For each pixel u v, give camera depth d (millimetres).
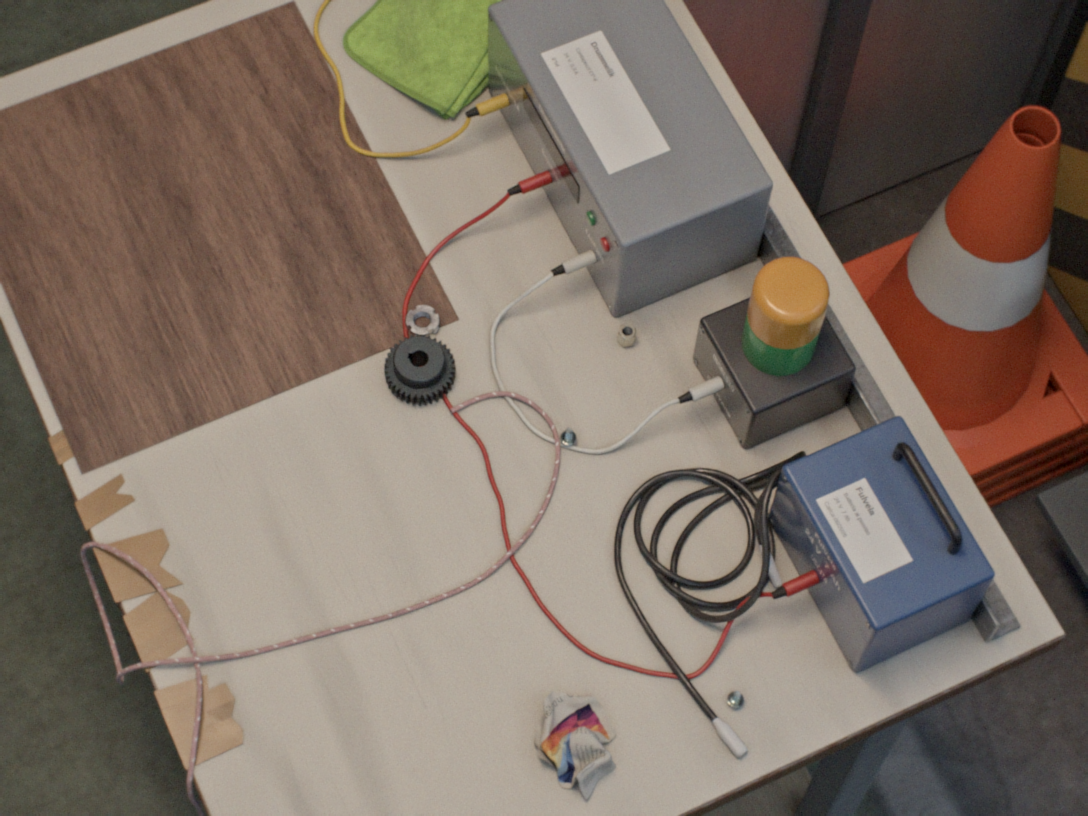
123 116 1819
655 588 1657
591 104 1695
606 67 1710
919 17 2448
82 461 1688
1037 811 2492
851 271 2590
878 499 1584
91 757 2491
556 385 1727
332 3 1873
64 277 1754
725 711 1618
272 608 1643
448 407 1713
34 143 1806
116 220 1777
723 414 1720
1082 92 2508
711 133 1687
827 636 1644
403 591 1651
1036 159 2114
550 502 1685
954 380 2420
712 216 1669
